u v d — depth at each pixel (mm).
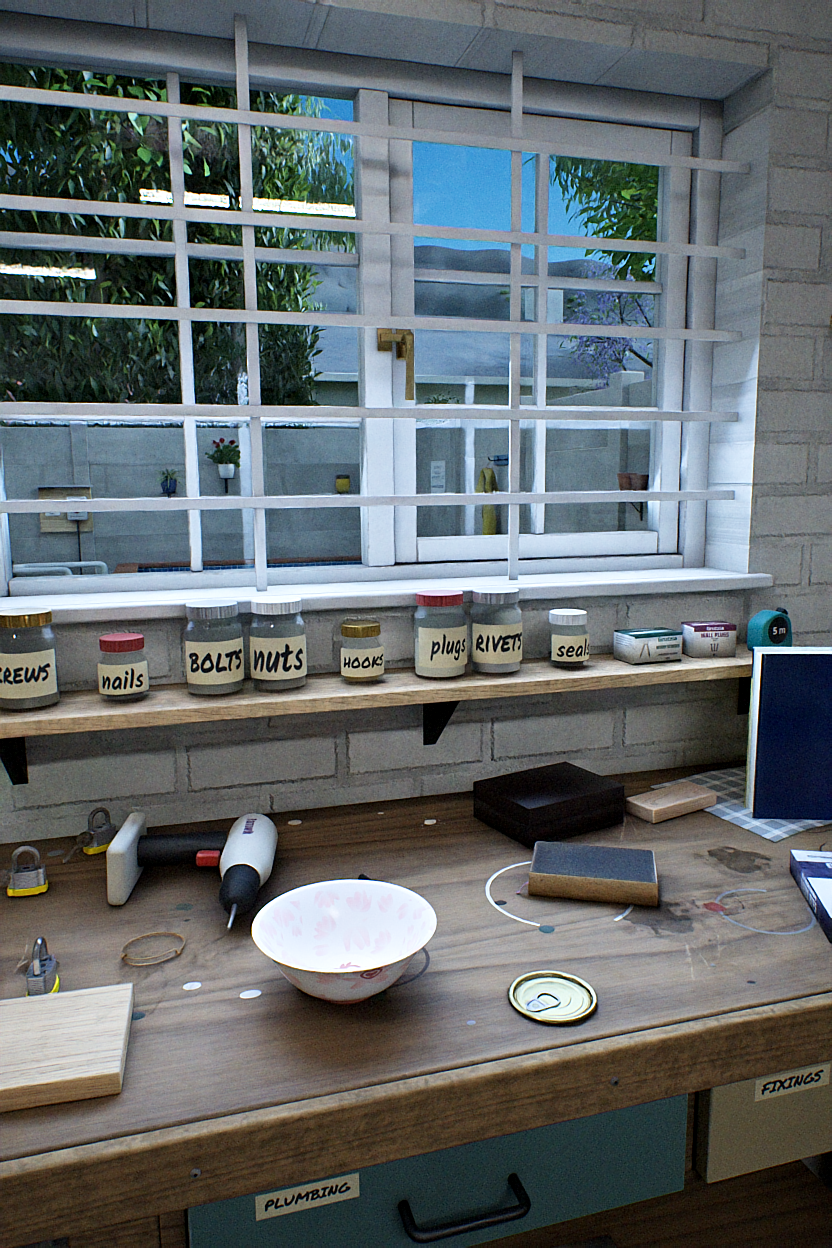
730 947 905
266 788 1285
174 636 1216
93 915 986
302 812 1287
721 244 1481
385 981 787
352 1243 732
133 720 1071
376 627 1196
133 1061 736
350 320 1262
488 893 1029
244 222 1203
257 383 1244
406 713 1329
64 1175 627
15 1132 657
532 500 1383
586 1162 787
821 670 1201
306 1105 682
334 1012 801
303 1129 675
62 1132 657
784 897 1012
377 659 1197
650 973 859
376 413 1293
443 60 1304
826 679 1202
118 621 1192
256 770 1277
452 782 1368
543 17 1230
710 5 1296
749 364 1428
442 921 965
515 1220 775
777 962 876
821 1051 812
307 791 1304
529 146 1297
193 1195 657
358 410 1285
